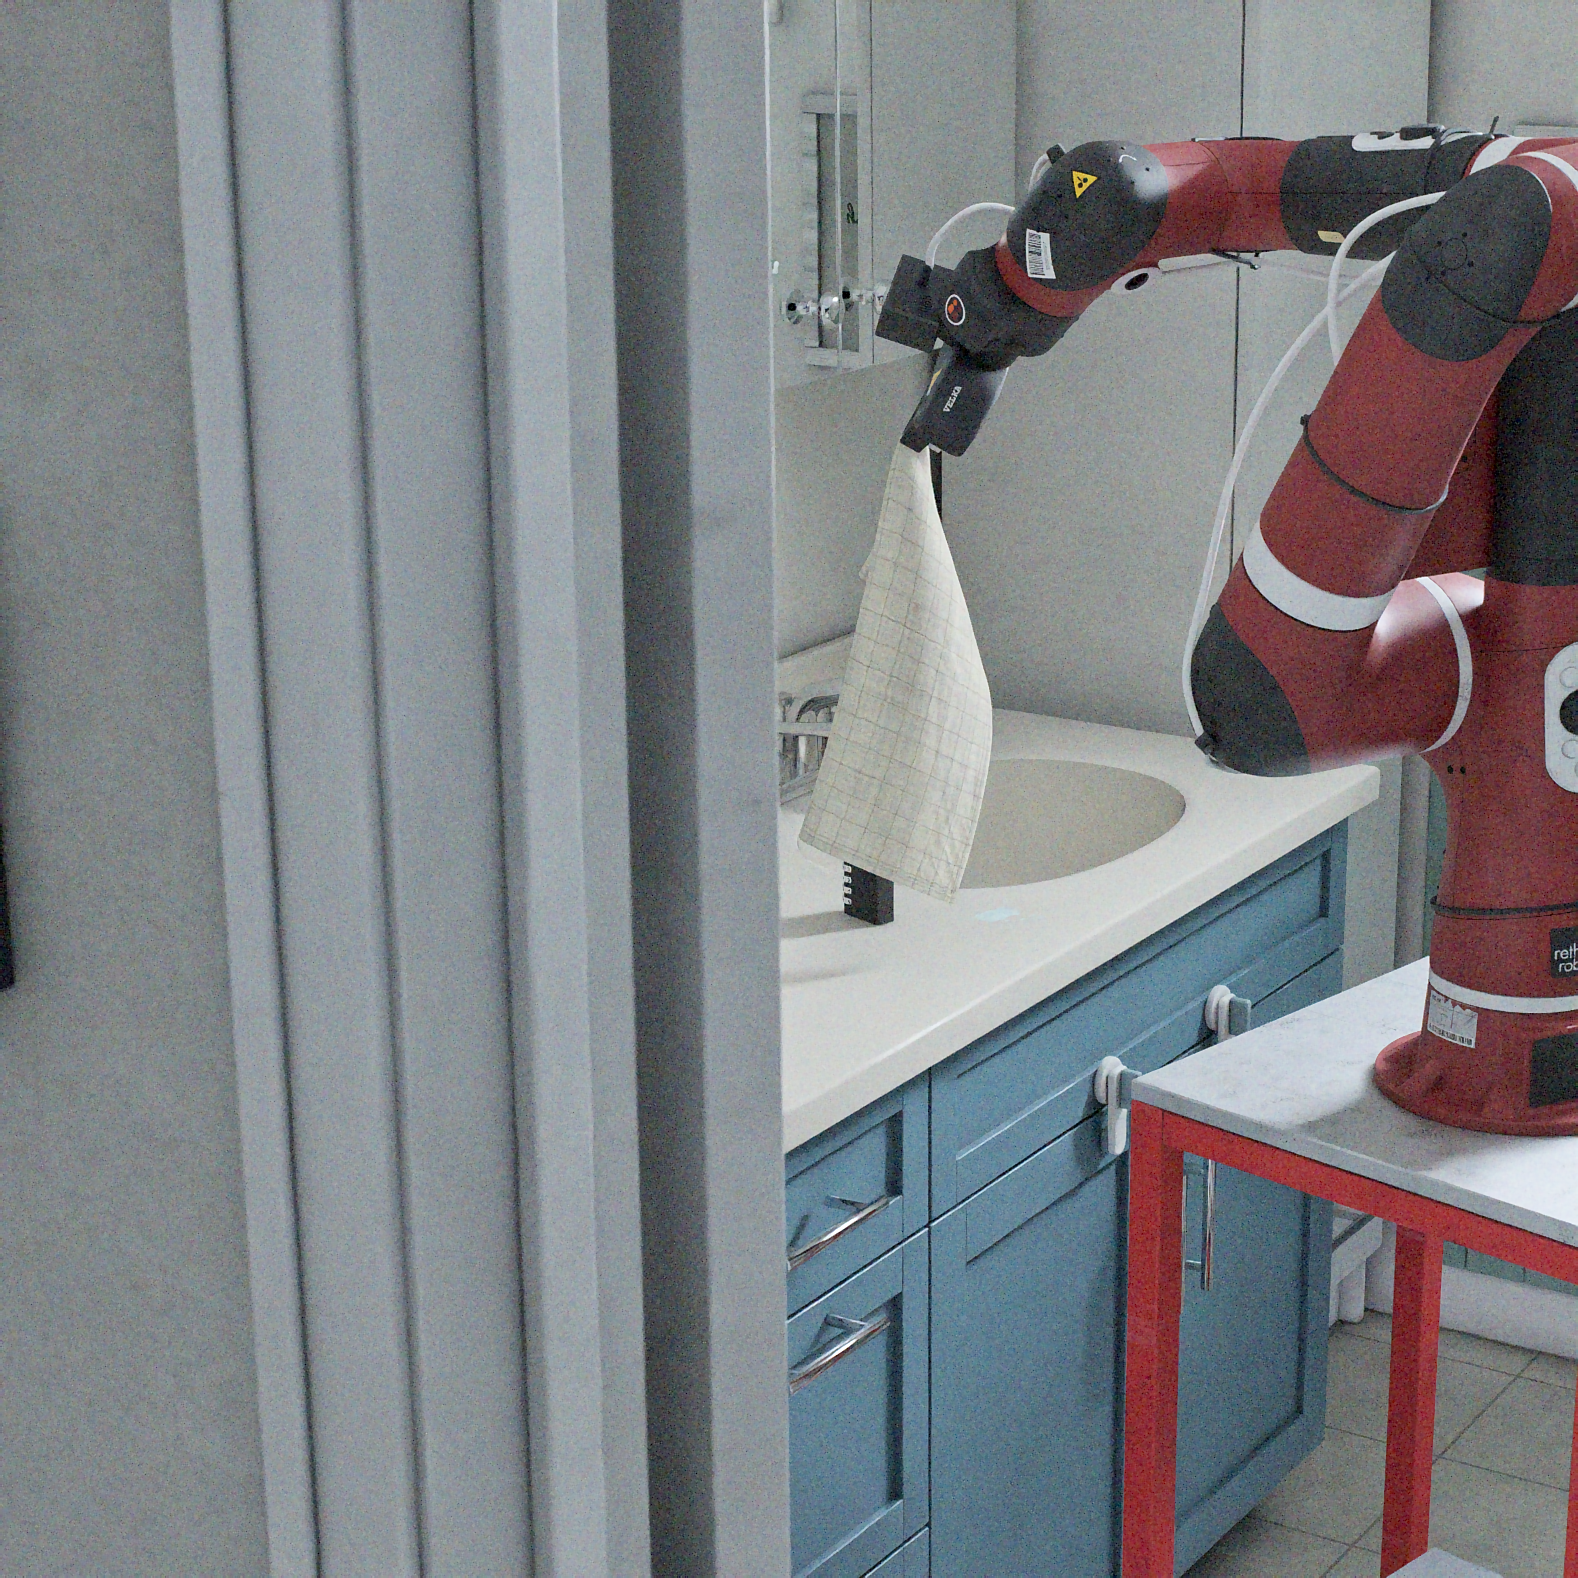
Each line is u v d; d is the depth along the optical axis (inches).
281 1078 42.07
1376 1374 149.63
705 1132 47.46
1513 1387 148.15
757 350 44.84
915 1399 104.84
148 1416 46.06
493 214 40.00
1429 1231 90.74
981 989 103.27
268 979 41.66
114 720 42.97
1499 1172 90.54
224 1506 45.62
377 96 38.29
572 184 41.63
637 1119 46.35
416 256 39.31
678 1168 48.28
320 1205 42.47
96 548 42.38
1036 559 135.64
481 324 40.52
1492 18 137.24
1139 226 93.02
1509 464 90.77
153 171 40.22
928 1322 105.05
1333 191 92.03
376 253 38.69
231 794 41.20
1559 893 92.80
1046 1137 109.84
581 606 43.11
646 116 44.10
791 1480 99.65
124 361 41.28
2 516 43.22
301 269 38.75
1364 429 84.02
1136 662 134.19
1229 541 130.48
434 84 39.11
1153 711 134.31
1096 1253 115.07
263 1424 43.78
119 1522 47.01
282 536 39.96
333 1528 43.88
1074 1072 111.55
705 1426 48.94
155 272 40.61
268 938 41.51
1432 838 147.90
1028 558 135.84
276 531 40.00
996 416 135.04
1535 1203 88.48
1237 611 89.18
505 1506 44.66
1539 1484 139.47
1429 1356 110.58
